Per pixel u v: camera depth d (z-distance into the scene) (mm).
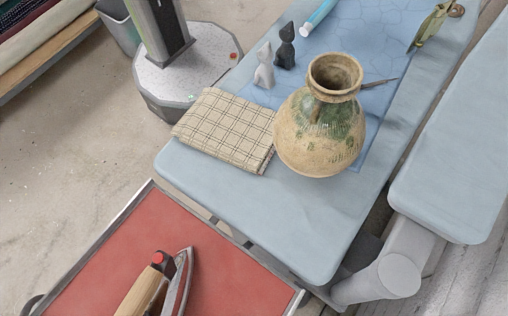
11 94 1789
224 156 661
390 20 811
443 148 471
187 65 1670
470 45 1915
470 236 417
